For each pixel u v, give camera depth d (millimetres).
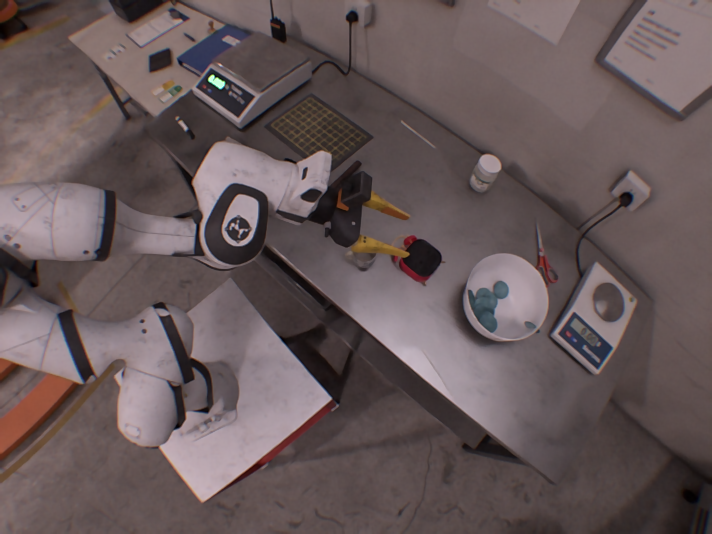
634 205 896
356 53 1329
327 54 1442
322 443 1669
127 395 533
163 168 2189
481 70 1021
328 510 1547
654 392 1414
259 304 1903
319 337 1855
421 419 1725
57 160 2217
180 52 1581
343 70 1377
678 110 661
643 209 920
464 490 1594
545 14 736
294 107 1291
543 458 894
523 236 1140
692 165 722
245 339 960
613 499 1552
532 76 909
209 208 513
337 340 1853
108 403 1660
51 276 1896
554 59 817
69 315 486
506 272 1047
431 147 1249
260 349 953
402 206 1160
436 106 1274
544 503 1556
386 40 1180
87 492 1479
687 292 964
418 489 1597
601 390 965
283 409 900
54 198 396
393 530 1516
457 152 1246
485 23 879
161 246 570
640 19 600
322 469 1623
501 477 1616
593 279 1025
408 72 1236
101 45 1633
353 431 1696
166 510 1485
